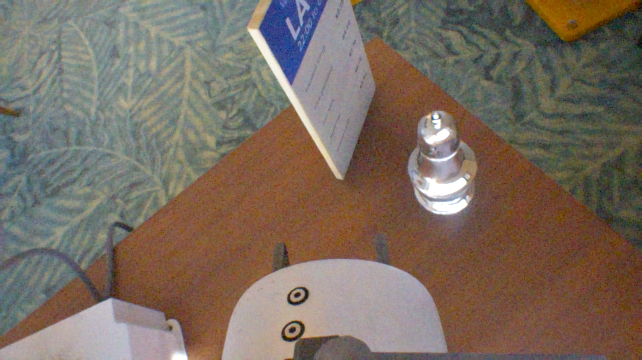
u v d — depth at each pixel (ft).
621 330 1.118
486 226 1.301
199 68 5.433
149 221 1.608
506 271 1.240
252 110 4.976
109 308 1.224
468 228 1.311
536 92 4.201
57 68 6.115
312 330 0.453
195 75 5.405
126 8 6.239
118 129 5.382
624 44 4.164
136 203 4.885
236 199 1.551
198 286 1.460
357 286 0.496
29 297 4.763
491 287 1.233
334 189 1.471
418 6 4.950
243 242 1.480
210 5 5.822
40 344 1.236
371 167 1.467
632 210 3.598
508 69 4.368
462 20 4.729
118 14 6.232
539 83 4.229
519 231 1.272
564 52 4.287
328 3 1.119
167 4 6.049
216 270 1.465
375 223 1.390
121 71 5.765
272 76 5.093
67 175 5.303
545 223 1.262
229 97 5.134
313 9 1.056
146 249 1.565
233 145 4.856
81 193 5.140
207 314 1.414
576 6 4.330
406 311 0.484
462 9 4.784
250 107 5.000
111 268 1.551
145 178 4.988
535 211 1.282
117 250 1.595
